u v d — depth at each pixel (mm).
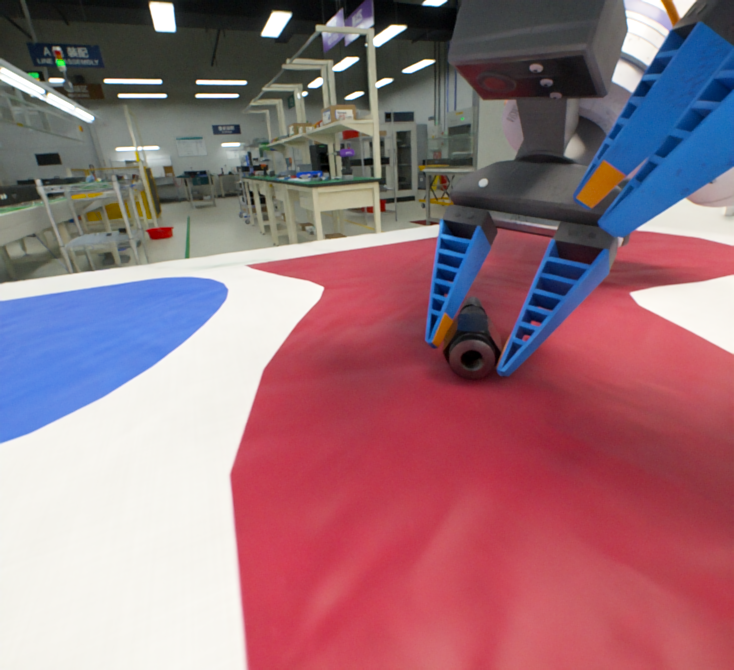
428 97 11305
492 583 123
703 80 176
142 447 194
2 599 127
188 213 9387
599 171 199
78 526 152
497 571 126
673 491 152
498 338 241
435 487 160
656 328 285
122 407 228
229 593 125
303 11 7933
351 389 232
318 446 187
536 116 222
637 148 193
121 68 11797
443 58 10351
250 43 12883
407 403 216
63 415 224
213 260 587
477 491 157
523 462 170
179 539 144
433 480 164
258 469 175
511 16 174
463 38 187
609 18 162
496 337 237
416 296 381
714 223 628
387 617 116
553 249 229
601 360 247
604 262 216
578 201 209
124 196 2726
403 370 250
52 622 119
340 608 119
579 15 157
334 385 238
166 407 226
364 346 285
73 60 5931
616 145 194
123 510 158
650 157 156
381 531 142
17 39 10744
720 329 278
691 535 134
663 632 108
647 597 117
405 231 724
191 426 207
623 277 398
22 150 11402
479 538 138
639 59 215
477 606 117
